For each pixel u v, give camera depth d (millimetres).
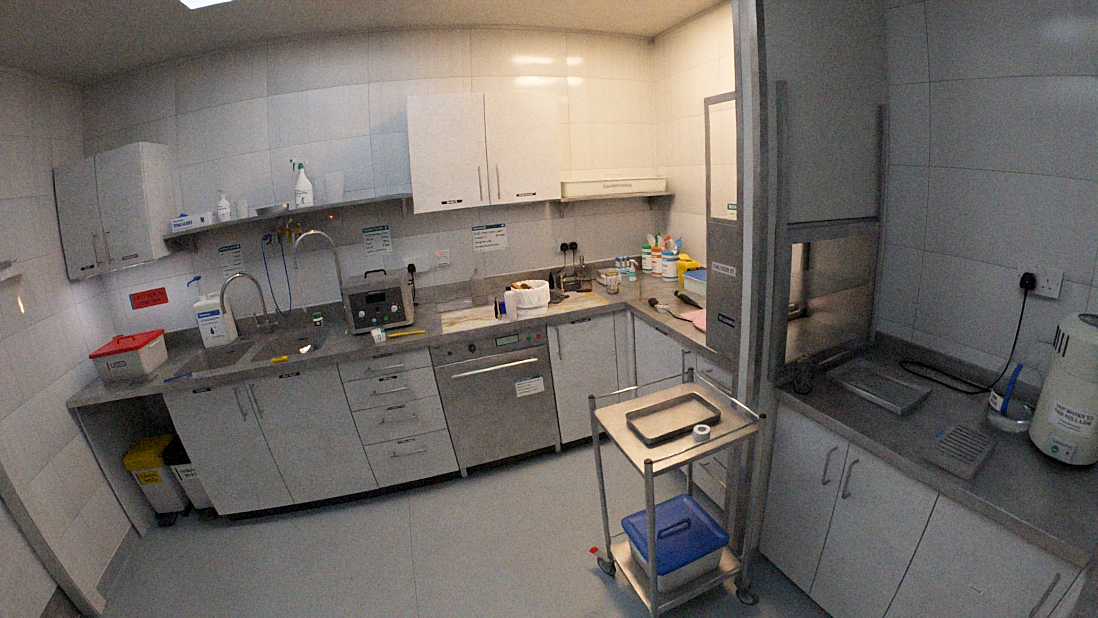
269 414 1512
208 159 1531
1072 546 521
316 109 1800
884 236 1489
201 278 1629
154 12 825
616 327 2345
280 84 1656
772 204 1165
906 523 931
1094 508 584
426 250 2295
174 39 1094
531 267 2638
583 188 2484
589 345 2288
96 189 1005
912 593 903
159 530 1222
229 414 1402
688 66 2385
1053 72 821
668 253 2608
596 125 2629
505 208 2474
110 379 1094
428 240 2289
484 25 2136
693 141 2485
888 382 1285
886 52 1301
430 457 1968
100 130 1085
